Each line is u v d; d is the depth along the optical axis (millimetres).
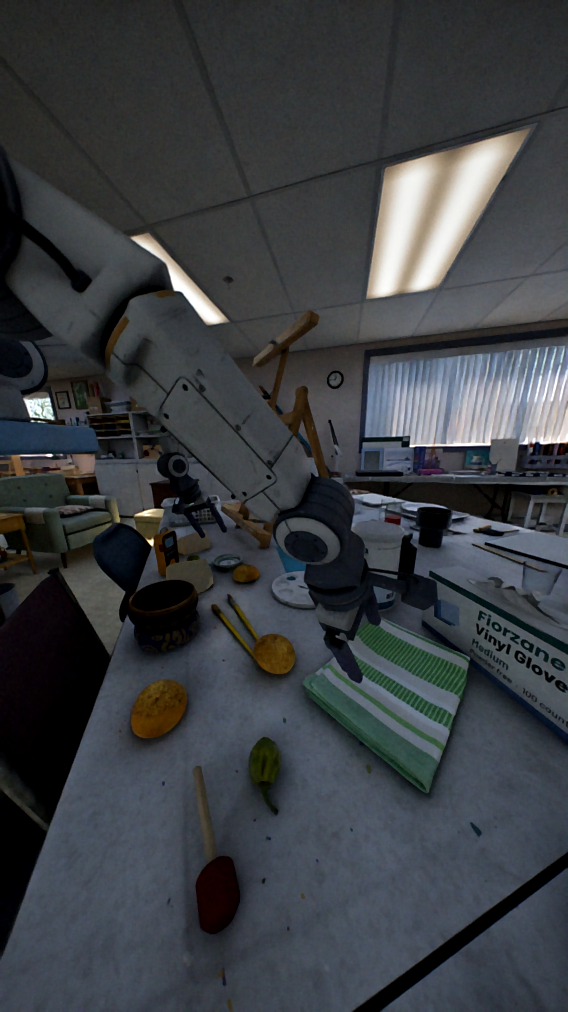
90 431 515
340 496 227
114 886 224
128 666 454
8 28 778
